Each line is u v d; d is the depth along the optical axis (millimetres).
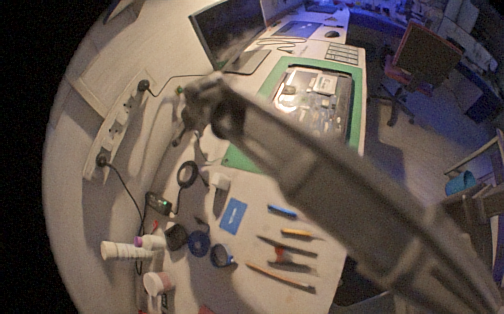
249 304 299
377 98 1363
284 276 325
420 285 95
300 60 566
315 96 469
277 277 318
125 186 261
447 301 83
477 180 990
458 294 83
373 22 1013
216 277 319
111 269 187
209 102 182
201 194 390
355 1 992
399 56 741
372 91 1514
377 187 96
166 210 354
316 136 108
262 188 393
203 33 278
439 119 1418
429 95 911
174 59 326
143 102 269
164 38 234
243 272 327
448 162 1231
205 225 363
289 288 315
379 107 1434
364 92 499
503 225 372
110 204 229
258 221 367
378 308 858
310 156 142
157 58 258
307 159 142
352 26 1489
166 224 360
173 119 442
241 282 318
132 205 322
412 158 1244
